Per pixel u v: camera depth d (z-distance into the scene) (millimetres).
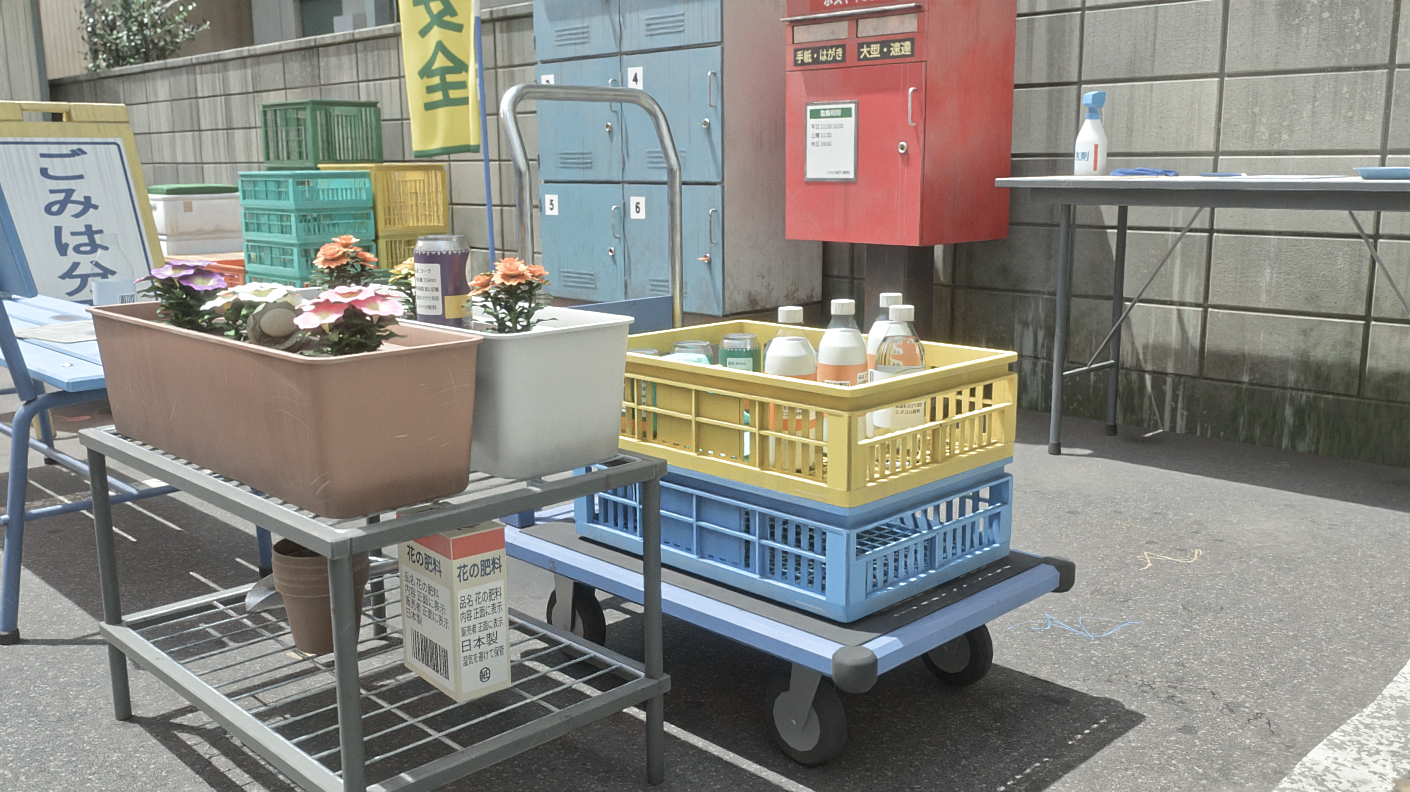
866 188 3356
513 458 1332
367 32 6054
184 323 1547
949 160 3304
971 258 3763
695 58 3725
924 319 3602
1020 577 1631
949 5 3214
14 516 1942
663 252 3948
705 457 1584
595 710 1401
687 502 1629
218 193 6873
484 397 1331
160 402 1453
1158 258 3339
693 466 1598
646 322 2028
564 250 4314
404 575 1481
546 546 1780
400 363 1204
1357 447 3041
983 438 1687
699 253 3830
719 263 3774
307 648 1551
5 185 3444
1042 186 2981
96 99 8832
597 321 1458
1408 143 2868
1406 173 2480
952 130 3296
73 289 3526
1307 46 2995
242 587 1801
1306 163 3034
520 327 1552
